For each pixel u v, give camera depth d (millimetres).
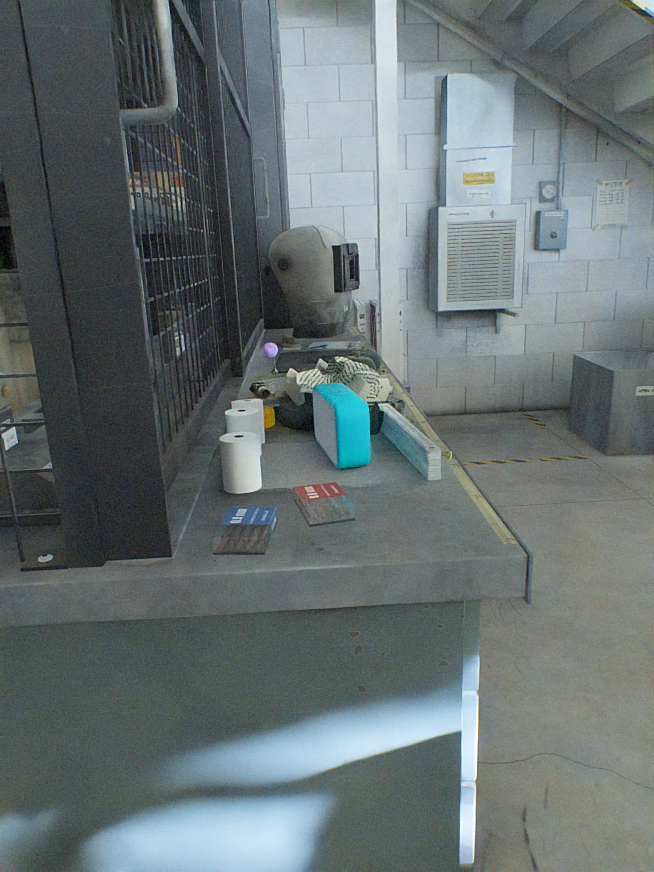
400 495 682
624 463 3474
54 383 507
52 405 512
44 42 443
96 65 448
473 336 4454
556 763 1514
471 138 3929
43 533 628
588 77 3850
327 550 566
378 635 581
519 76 4018
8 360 1102
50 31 441
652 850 1290
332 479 728
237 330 1283
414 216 4223
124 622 567
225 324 1330
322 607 548
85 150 462
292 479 733
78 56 446
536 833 1338
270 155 2047
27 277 485
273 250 1850
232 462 688
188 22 1013
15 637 567
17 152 461
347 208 4193
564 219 4179
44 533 627
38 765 605
